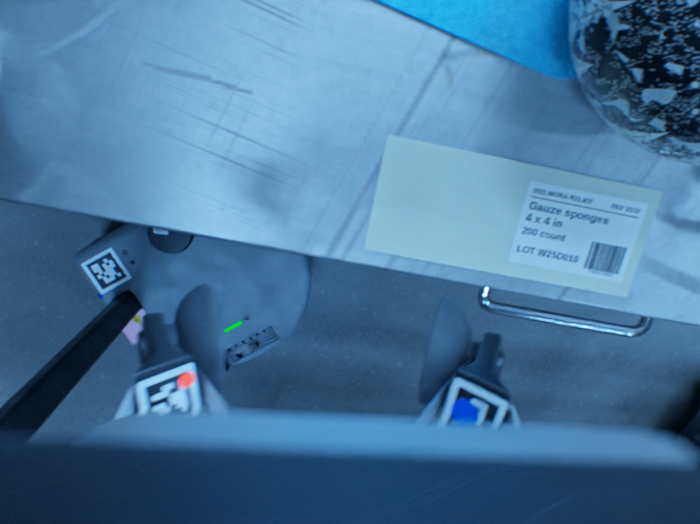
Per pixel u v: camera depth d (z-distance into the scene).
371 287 1.145
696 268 0.356
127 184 0.320
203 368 0.187
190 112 0.312
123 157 0.316
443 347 0.190
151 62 0.304
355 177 0.327
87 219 1.073
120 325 0.862
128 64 0.303
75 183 0.318
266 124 0.316
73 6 0.294
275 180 0.325
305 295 0.974
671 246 0.351
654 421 1.274
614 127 0.279
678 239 0.350
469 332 0.202
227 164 0.321
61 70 0.302
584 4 0.252
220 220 0.329
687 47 0.215
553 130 0.327
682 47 0.216
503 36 0.309
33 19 0.294
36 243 1.079
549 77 0.319
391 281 1.144
